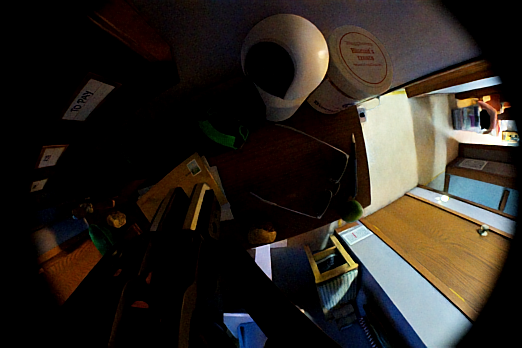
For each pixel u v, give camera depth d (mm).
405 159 1120
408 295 407
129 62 51
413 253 607
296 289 1455
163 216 58
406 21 87
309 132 227
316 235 1245
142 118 200
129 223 251
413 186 1212
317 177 247
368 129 1029
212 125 215
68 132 55
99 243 240
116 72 50
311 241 1259
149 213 237
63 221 438
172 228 63
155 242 50
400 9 70
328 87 132
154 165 223
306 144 232
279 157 235
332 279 801
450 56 146
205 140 221
